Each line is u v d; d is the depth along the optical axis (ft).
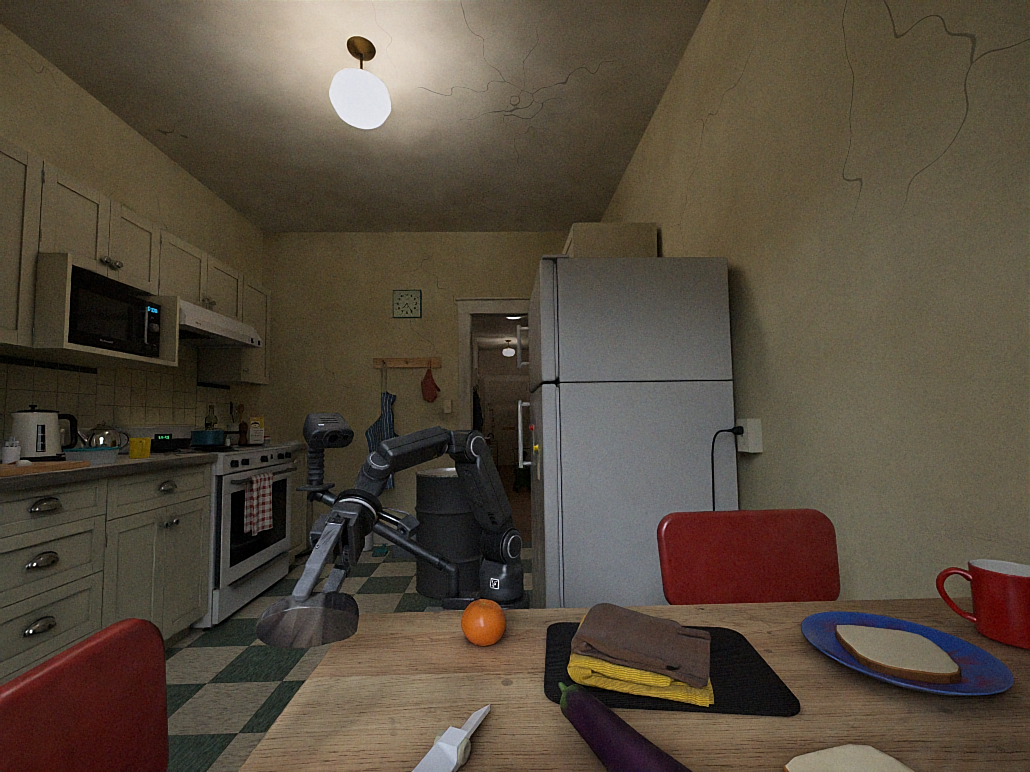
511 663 1.856
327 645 6.910
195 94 7.574
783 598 3.016
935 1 2.933
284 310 12.896
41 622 4.672
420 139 8.866
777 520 3.103
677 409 5.214
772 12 4.659
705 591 2.992
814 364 4.103
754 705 1.539
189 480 7.027
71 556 5.086
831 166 3.864
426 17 6.196
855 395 3.635
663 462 5.170
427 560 3.048
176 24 6.248
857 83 3.575
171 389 9.286
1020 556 2.492
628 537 5.103
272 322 12.864
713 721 1.483
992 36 2.600
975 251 2.707
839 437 3.812
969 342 2.748
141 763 1.461
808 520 3.117
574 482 5.126
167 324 7.604
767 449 4.843
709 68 6.049
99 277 6.670
